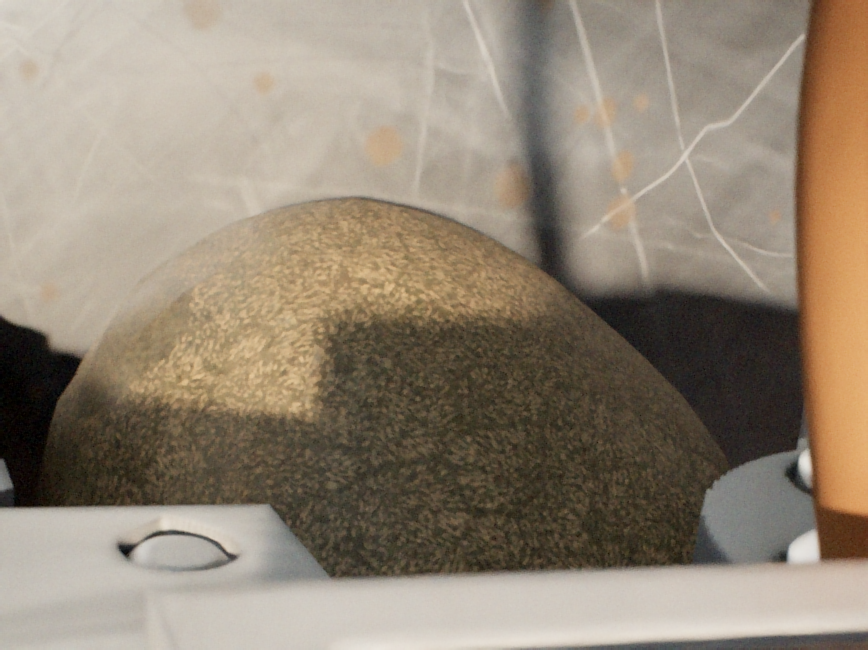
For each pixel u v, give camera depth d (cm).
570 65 14.8
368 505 10.7
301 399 11.0
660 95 15.2
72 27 13.4
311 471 10.8
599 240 15.5
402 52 14.3
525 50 14.6
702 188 15.6
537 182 15.1
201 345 11.6
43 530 7.3
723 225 15.8
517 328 11.7
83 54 13.5
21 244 13.9
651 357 16.1
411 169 14.7
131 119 13.8
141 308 12.2
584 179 15.2
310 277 11.5
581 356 11.9
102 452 11.7
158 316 12.0
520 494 11.0
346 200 12.4
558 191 15.2
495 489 10.9
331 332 11.2
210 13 13.7
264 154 14.3
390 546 10.7
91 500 11.8
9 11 13.2
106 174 13.9
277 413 11.0
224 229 12.7
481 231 15.1
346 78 14.2
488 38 14.5
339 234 11.8
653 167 15.4
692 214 15.7
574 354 11.9
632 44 14.9
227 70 13.9
